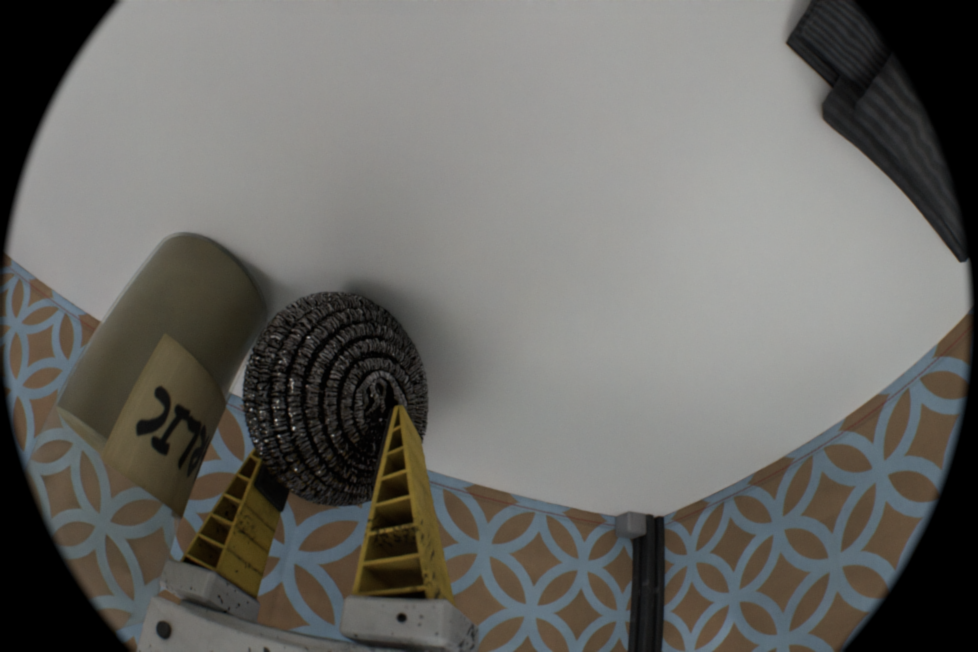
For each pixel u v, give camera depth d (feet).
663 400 0.636
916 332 0.444
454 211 0.442
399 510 0.376
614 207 0.412
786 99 0.288
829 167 0.321
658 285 0.475
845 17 0.175
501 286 0.509
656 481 0.861
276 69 0.334
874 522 0.461
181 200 0.459
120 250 0.543
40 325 0.620
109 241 0.529
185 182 0.438
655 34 0.280
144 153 0.404
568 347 0.572
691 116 0.328
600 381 0.618
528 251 0.467
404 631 0.252
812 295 0.443
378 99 0.357
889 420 0.519
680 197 0.390
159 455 0.351
